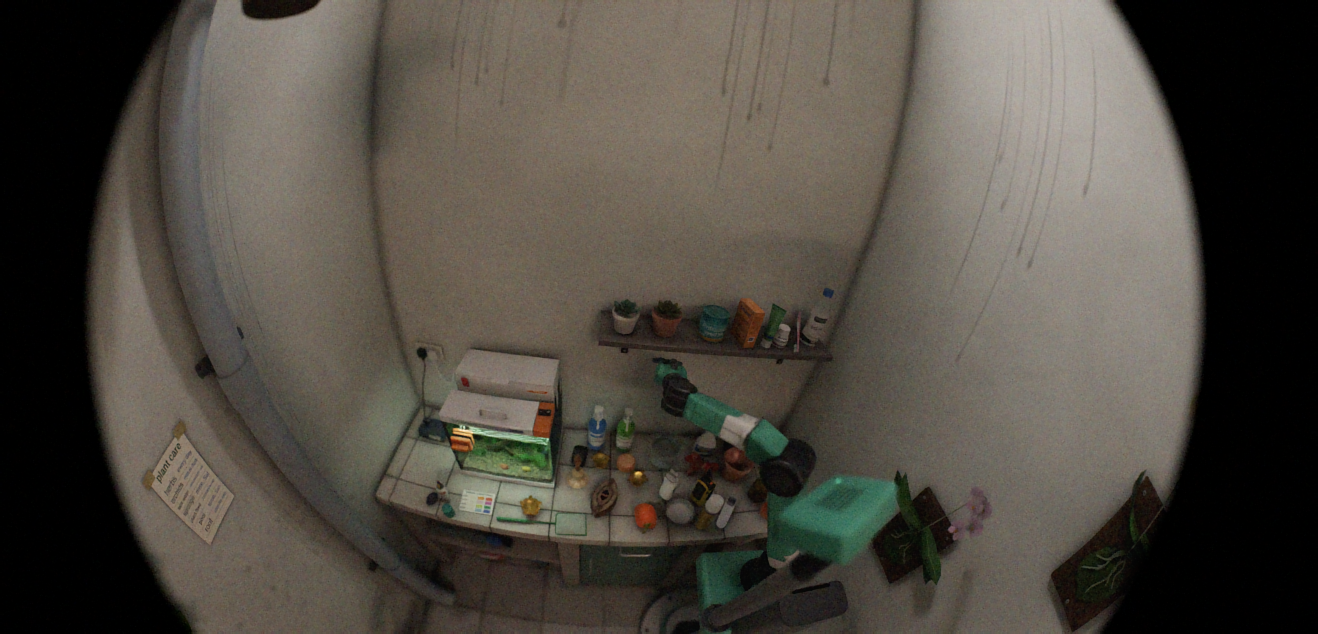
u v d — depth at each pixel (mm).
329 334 665
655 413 1304
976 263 546
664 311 943
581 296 1026
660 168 849
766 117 784
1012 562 248
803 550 321
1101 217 178
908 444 701
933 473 585
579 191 867
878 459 804
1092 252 213
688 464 1231
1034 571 178
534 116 754
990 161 466
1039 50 198
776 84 735
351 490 692
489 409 876
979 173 509
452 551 1227
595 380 1198
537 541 1133
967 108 498
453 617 949
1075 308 263
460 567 1201
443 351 1102
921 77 635
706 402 706
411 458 987
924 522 540
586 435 1290
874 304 939
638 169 847
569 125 775
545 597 1186
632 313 956
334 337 688
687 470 1174
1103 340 185
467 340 1083
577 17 627
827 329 1151
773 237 962
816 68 705
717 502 898
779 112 776
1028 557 213
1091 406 192
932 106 624
